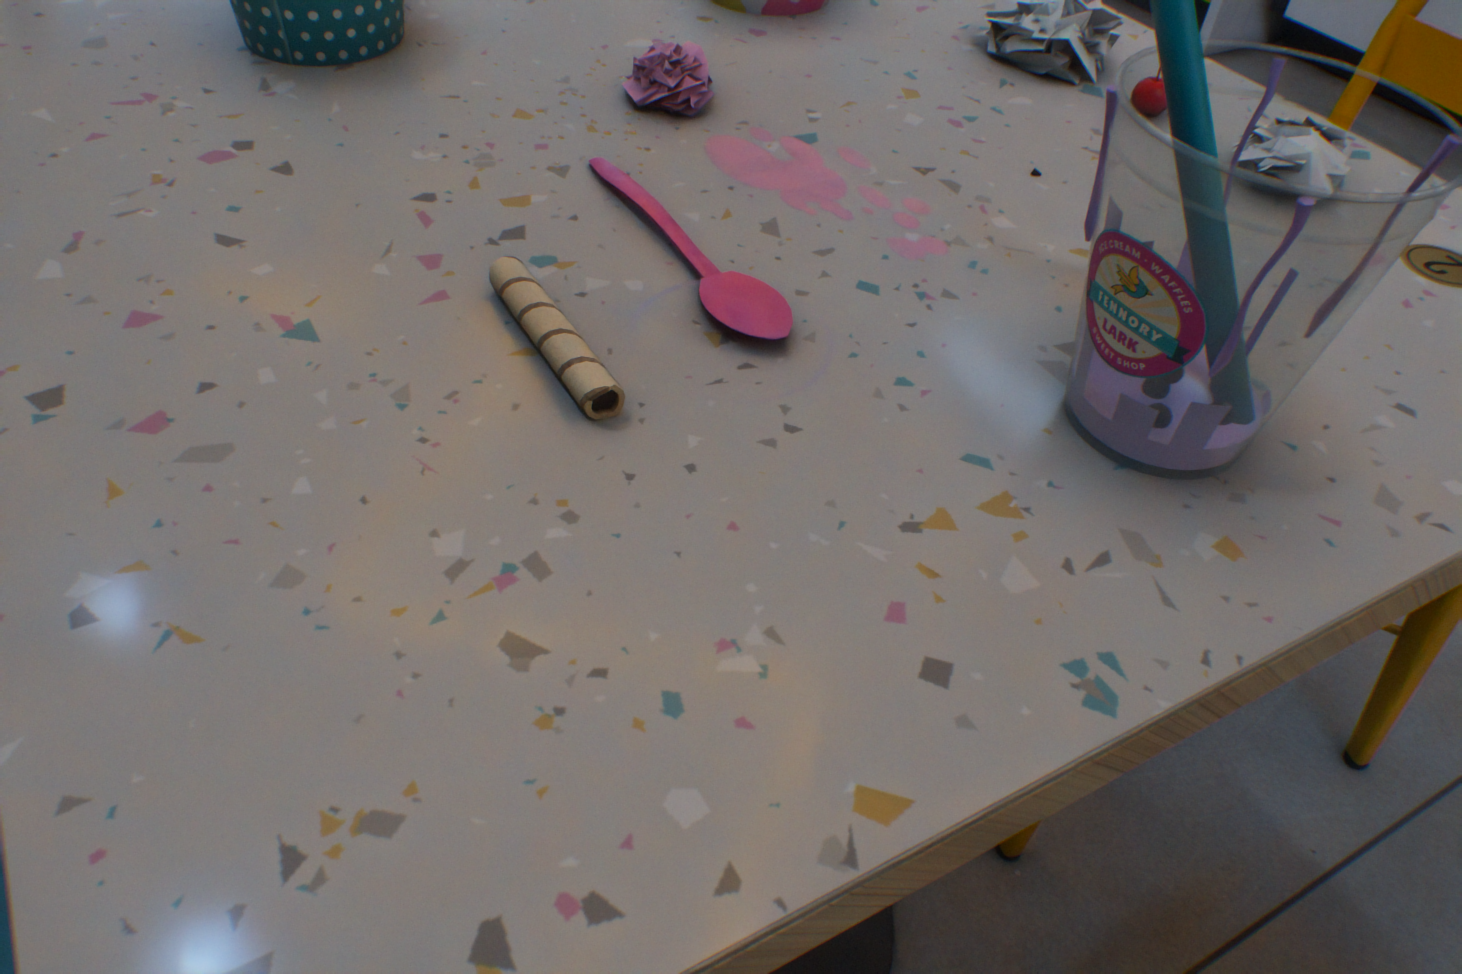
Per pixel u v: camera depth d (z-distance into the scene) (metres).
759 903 0.243
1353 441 0.376
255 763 0.259
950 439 0.361
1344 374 0.404
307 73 0.523
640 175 0.474
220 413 0.346
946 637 0.301
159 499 0.318
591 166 0.474
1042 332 0.410
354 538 0.312
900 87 0.558
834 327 0.403
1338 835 1.115
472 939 0.233
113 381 0.353
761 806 0.260
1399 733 1.212
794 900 0.244
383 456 0.337
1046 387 0.385
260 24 0.517
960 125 0.532
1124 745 0.286
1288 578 0.326
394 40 0.547
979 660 0.296
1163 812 1.120
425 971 0.227
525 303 0.379
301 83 0.515
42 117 0.475
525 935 0.234
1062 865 1.070
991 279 0.434
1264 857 1.091
